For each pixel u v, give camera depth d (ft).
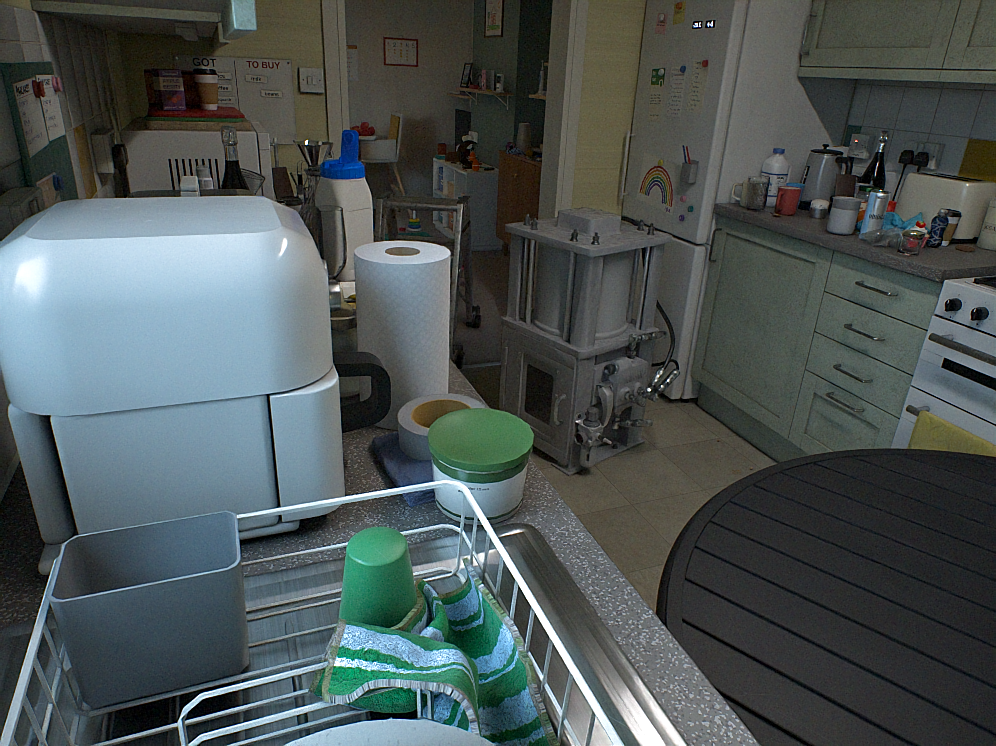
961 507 3.796
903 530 3.575
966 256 6.752
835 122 9.188
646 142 9.970
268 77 8.328
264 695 1.766
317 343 2.139
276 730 1.676
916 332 6.599
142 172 5.802
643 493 8.045
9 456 2.635
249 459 2.140
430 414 2.944
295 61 8.387
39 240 1.824
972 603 3.088
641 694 1.789
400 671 1.433
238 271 1.928
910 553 3.401
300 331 2.063
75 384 1.865
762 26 8.245
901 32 7.340
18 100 3.213
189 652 1.639
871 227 7.137
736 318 8.990
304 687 1.794
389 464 2.703
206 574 1.566
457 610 1.946
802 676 2.666
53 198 3.663
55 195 3.715
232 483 2.151
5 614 1.962
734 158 8.835
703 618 2.929
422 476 2.593
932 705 2.567
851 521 3.628
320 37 8.383
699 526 3.513
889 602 3.071
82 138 4.815
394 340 2.876
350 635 1.468
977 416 6.126
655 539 7.257
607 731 1.282
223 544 1.813
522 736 1.557
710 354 9.567
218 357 1.975
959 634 2.909
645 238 7.812
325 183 4.829
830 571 3.248
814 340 7.778
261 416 2.100
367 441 2.947
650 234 7.968
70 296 1.788
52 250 1.804
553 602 2.092
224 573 1.583
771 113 8.771
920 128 8.297
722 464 8.730
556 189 10.253
